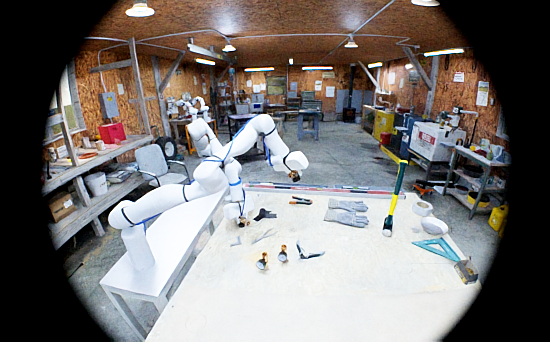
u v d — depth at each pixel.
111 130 2.840
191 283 0.820
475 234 2.280
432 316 0.624
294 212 1.285
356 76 9.218
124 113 3.939
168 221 1.210
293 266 0.902
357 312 0.680
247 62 7.780
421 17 2.108
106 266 1.993
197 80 7.097
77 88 2.803
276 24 2.808
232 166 1.089
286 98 9.923
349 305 0.707
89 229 2.558
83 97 2.953
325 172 4.208
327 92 9.498
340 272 0.862
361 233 1.088
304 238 1.068
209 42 3.800
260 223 1.191
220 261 0.935
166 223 1.192
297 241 1.027
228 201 3.245
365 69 7.558
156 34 2.820
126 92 3.944
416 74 5.046
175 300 0.744
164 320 0.665
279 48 4.864
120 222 0.733
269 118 0.832
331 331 0.625
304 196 1.464
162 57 4.634
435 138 3.384
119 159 3.869
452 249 0.896
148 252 0.865
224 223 1.198
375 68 7.957
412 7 1.841
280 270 0.884
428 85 4.321
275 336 0.618
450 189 3.095
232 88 9.955
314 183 3.759
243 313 0.693
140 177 3.169
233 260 0.940
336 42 4.104
